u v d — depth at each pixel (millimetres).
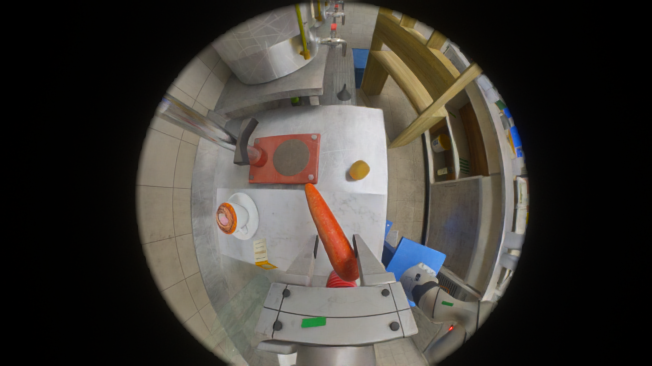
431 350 110
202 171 268
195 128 95
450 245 741
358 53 910
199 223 260
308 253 124
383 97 1216
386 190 313
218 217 239
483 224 451
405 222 1198
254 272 317
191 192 233
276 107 685
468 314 118
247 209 308
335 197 312
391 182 1205
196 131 100
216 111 260
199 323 150
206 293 230
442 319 172
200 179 263
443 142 915
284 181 300
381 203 310
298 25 120
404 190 1202
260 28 92
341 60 666
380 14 256
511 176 295
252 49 133
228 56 130
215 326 202
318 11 170
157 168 122
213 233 317
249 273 318
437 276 778
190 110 76
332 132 317
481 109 365
